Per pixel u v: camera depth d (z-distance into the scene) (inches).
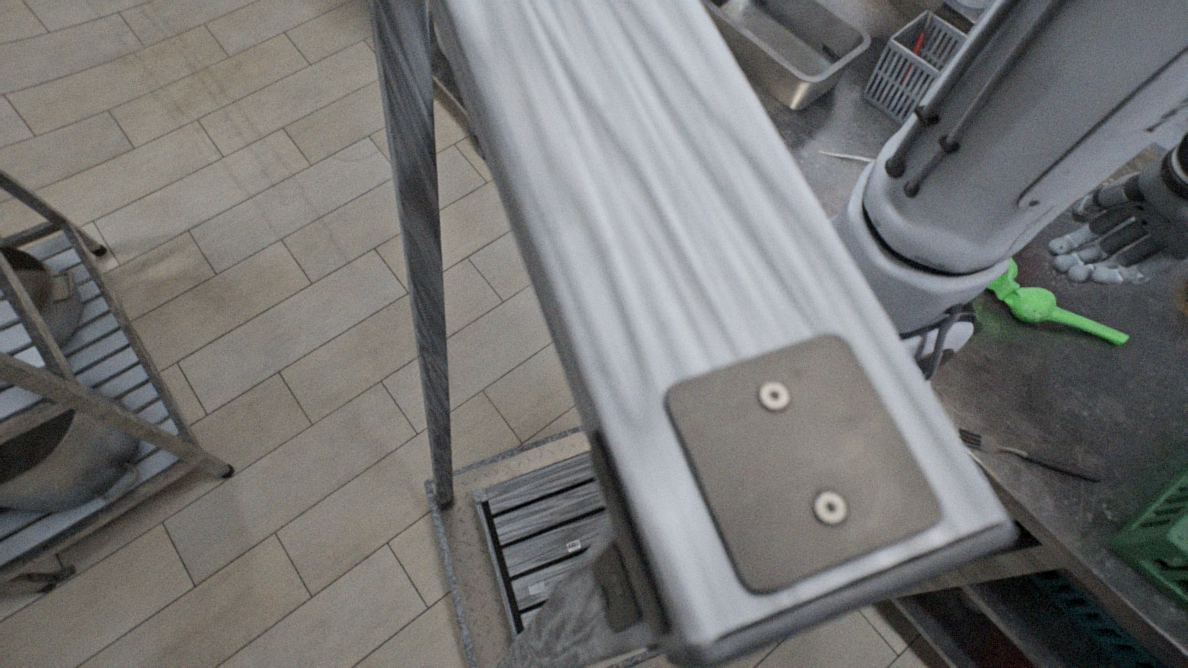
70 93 94.07
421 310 32.22
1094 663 48.37
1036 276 45.43
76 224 85.49
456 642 66.59
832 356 5.79
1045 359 42.88
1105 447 40.56
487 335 80.55
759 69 50.65
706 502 5.27
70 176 88.52
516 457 67.55
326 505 71.79
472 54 7.31
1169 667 44.81
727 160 6.76
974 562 47.25
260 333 79.92
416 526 71.10
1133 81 11.47
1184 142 21.63
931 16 48.11
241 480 72.67
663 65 7.27
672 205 6.51
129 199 87.28
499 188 8.21
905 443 5.49
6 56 96.04
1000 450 40.31
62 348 71.39
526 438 75.34
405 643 66.44
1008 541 5.31
